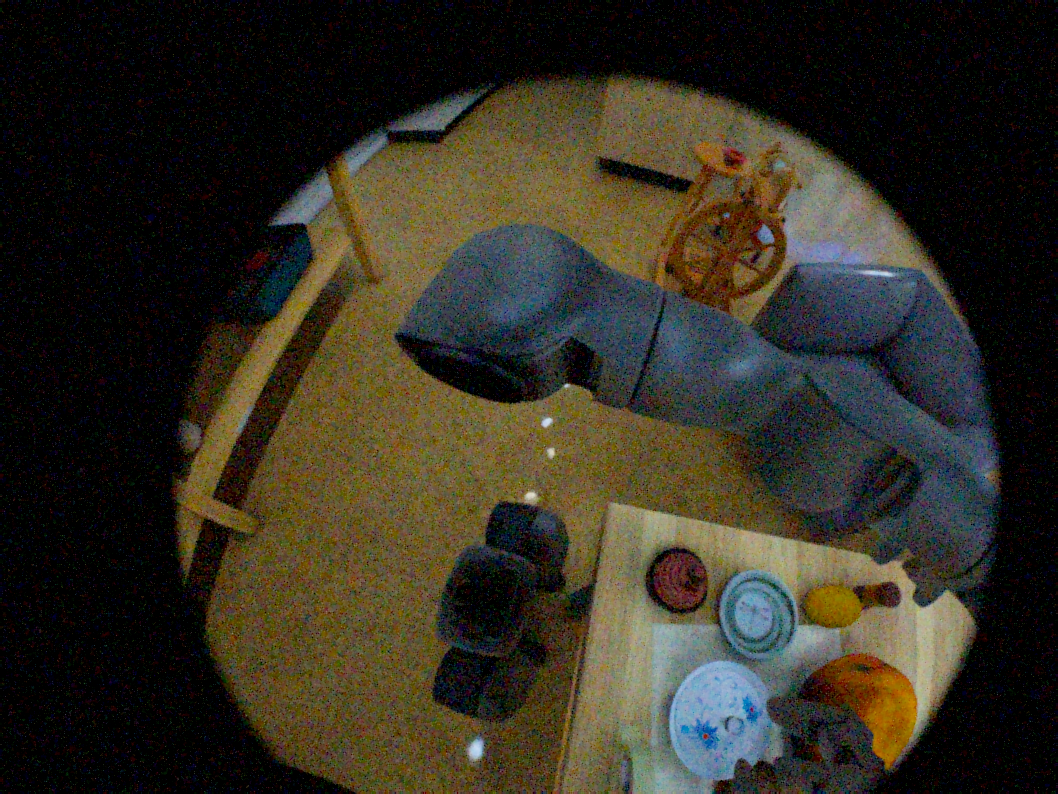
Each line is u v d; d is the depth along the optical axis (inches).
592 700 13.71
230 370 41.09
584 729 13.31
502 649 17.20
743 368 6.77
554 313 6.17
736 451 58.71
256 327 43.70
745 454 58.77
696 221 48.44
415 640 43.05
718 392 6.89
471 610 15.89
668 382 6.82
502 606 16.28
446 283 6.11
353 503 47.34
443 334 6.34
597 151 75.66
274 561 43.22
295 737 36.82
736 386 6.94
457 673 18.24
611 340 6.55
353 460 49.26
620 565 15.63
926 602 11.70
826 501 7.37
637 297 6.54
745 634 15.01
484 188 72.87
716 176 88.39
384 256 62.53
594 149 84.55
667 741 13.52
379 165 72.73
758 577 15.63
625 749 12.56
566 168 79.46
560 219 72.08
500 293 6.02
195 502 32.86
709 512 54.39
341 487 47.78
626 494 53.44
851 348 42.64
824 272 34.35
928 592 10.32
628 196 78.45
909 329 40.88
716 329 6.62
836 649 15.68
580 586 48.12
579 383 8.78
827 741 7.63
